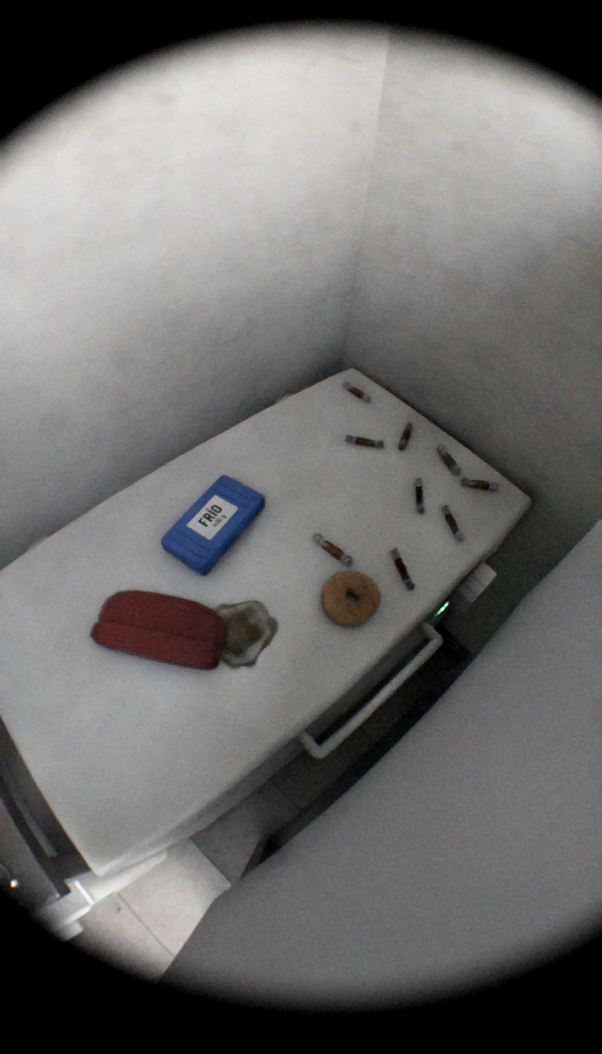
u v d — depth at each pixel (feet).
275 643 2.023
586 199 1.514
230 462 2.640
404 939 0.322
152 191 1.555
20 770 1.967
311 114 1.709
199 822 2.240
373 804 1.137
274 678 1.923
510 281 2.135
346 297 3.090
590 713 0.481
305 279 2.678
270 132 1.674
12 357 1.630
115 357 2.098
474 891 0.327
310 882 0.799
